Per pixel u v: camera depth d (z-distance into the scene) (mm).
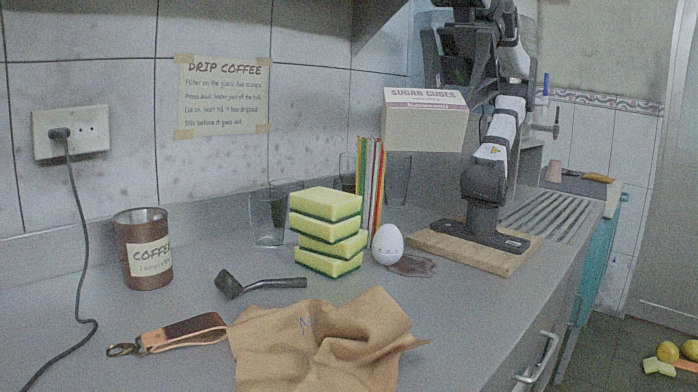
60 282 508
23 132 462
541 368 526
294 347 420
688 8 1500
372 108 1053
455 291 574
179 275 580
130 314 458
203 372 372
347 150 1014
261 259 661
